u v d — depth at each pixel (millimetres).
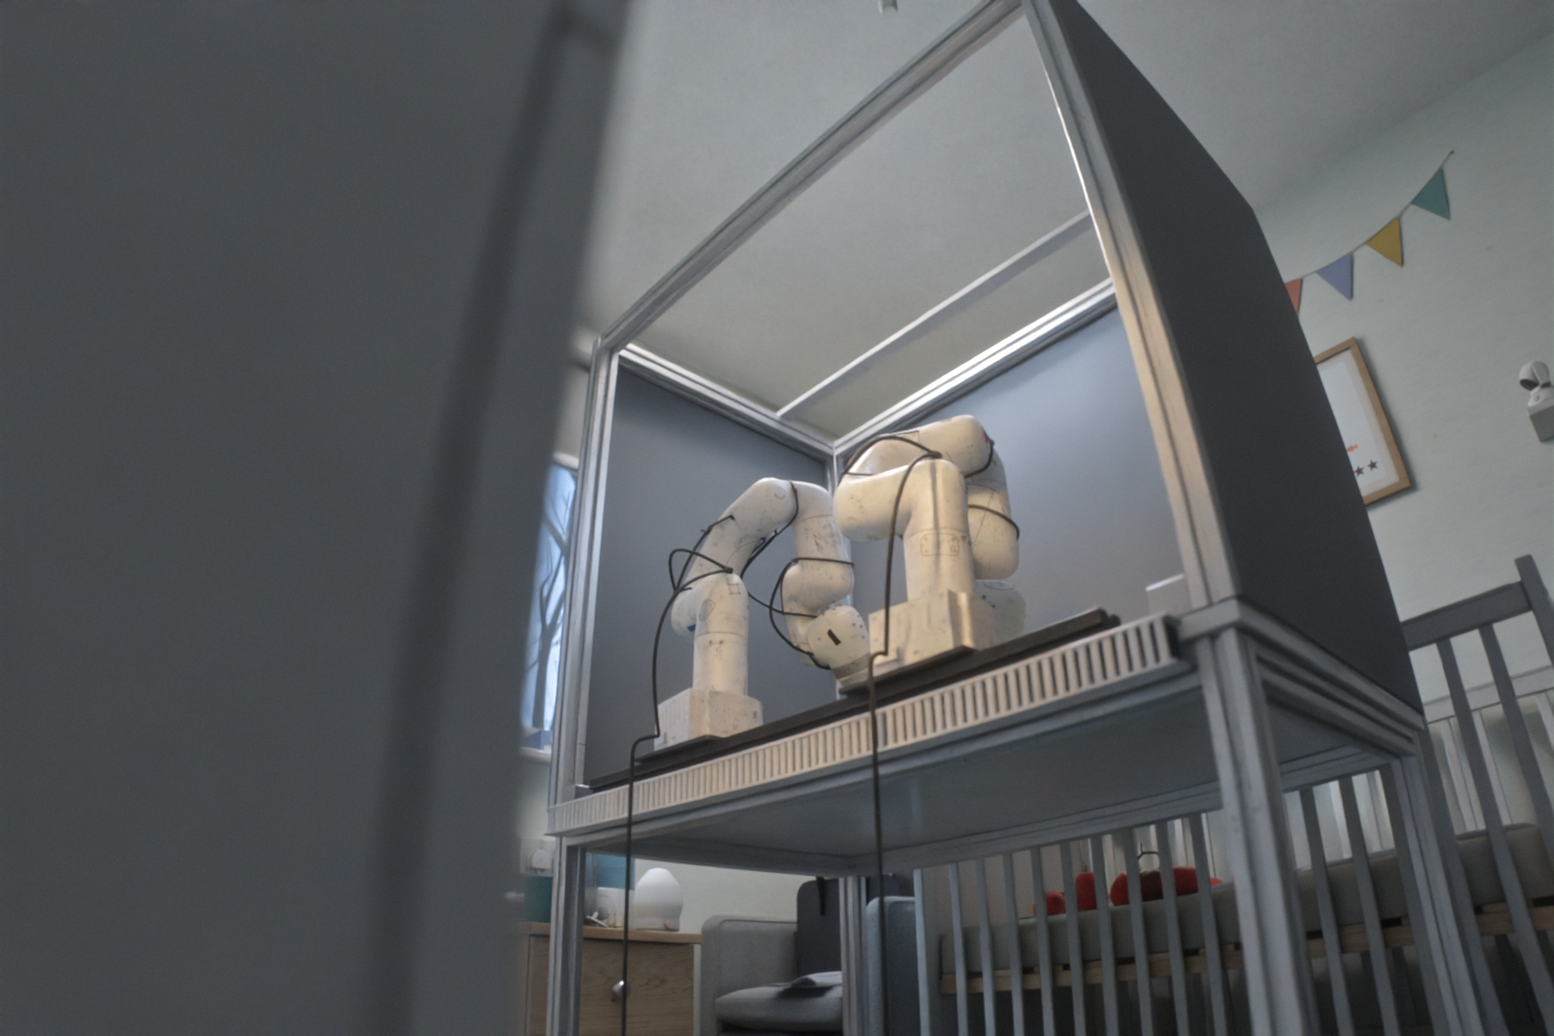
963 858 1577
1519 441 1686
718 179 2343
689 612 1405
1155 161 1085
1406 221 2014
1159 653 703
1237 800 650
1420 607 1771
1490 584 1663
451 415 128
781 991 1936
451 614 118
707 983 2128
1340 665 865
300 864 92
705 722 1231
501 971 104
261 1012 83
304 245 121
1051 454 1773
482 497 128
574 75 177
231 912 85
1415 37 1857
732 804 1111
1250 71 1988
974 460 1268
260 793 92
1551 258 1714
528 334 145
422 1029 95
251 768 93
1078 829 1421
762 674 1869
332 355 118
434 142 144
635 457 1854
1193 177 1234
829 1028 1800
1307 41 1897
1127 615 1534
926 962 1697
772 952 2245
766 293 2742
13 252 92
